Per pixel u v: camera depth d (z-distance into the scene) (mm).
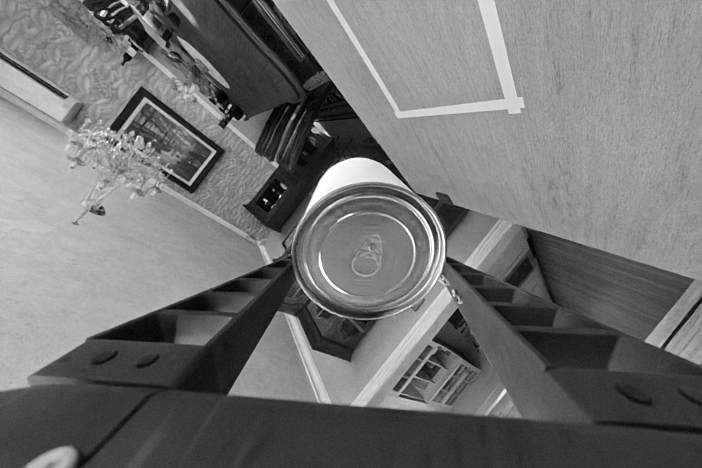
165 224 2733
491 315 78
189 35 1354
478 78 446
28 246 1367
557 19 305
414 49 487
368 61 610
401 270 131
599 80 328
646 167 380
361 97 777
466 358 3653
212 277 2453
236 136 3847
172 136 3477
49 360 1000
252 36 865
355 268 130
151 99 3223
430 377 3192
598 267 1959
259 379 1710
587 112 371
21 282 1181
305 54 969
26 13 2567
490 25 361
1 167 1744
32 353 982
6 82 2542
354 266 129
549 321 82
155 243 2269
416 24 439
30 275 1239
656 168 371
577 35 305
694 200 373
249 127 3882
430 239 123
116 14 1930
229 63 1282
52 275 1319
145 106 3234
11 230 1379
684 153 332
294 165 1463
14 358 933
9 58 2579
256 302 87
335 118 3062
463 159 686
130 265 1795
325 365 2166
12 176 1743
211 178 3907
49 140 2550
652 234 474
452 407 3647
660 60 275
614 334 66
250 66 1092
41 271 1296
